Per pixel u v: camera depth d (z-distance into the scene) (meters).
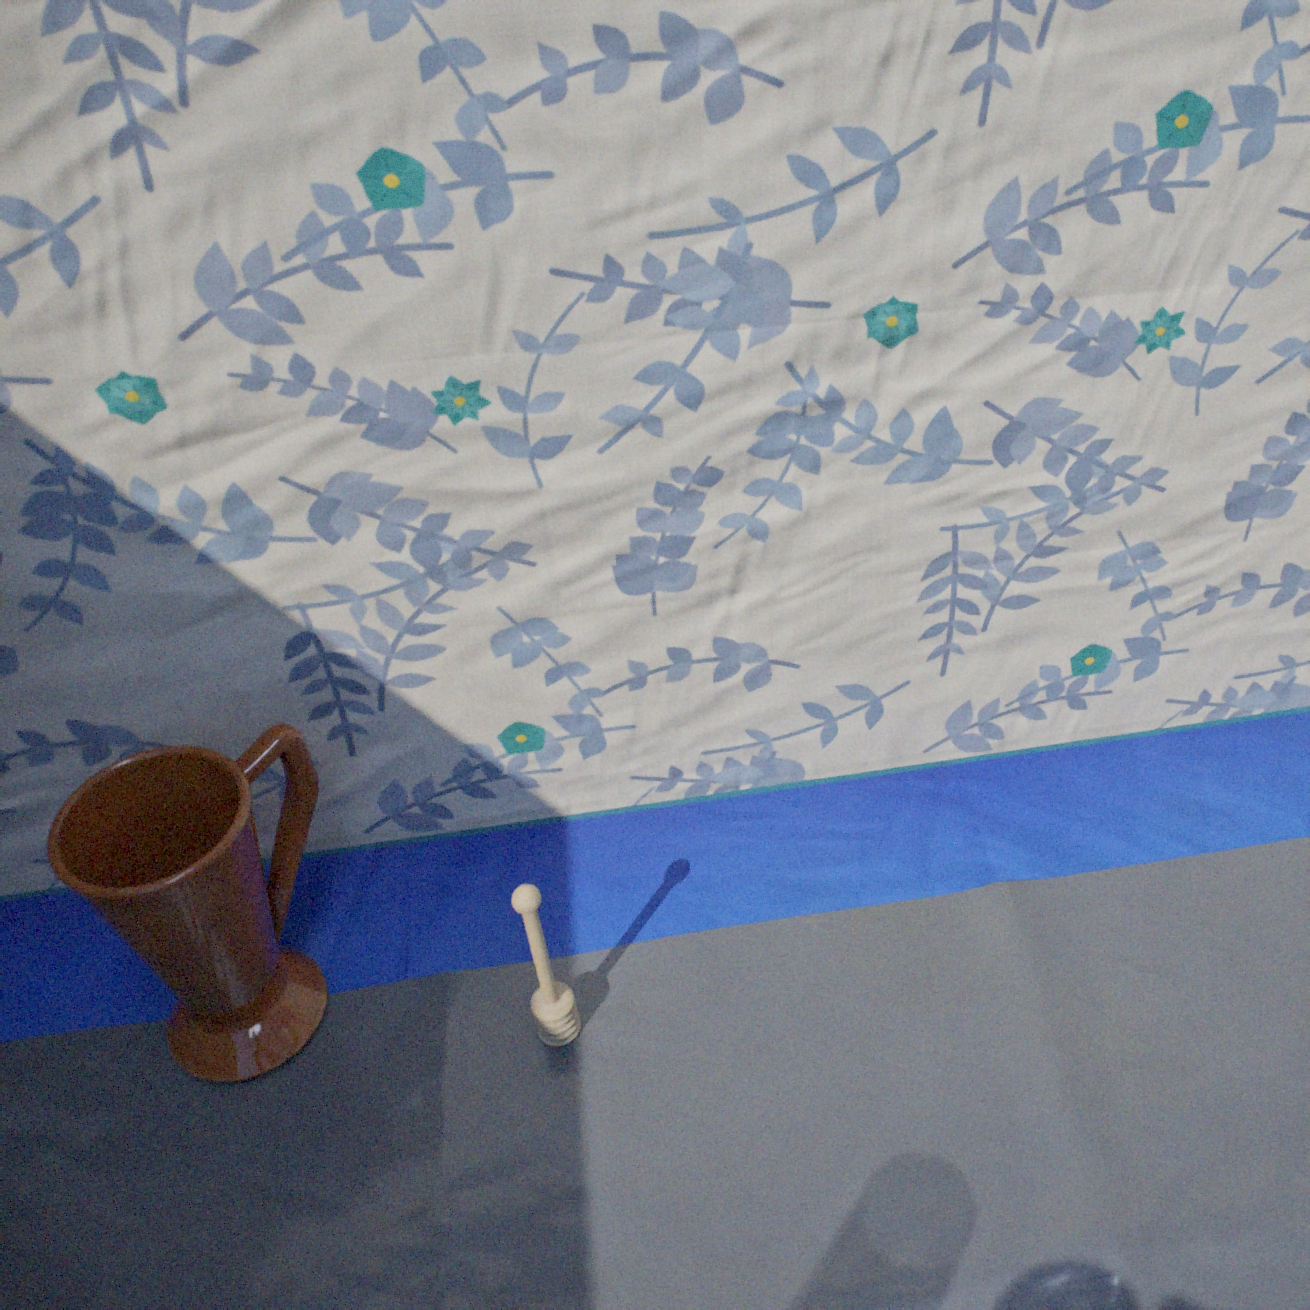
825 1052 0.673
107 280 0.514
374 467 0.593
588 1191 0.622
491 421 0.590
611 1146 0.637
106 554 0.595
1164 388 0.651
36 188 0.487
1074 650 0.762
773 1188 0.625
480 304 0.552
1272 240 0.607
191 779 0.617
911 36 0.514
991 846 0.762
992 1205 0.622
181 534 0.596
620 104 0.509
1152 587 0.741
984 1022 0.685
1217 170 0.578
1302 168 0.585
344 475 0.593
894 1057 0.672
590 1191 0.622
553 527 0.634
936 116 0.537
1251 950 0.717
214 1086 0.653
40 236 0.498
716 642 0.704
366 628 0.652
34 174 0.483
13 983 0.688
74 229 0.499
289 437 0.575
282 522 0.603
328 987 0.692
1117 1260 0.600
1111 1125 0.648
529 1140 0.638
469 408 0.583
